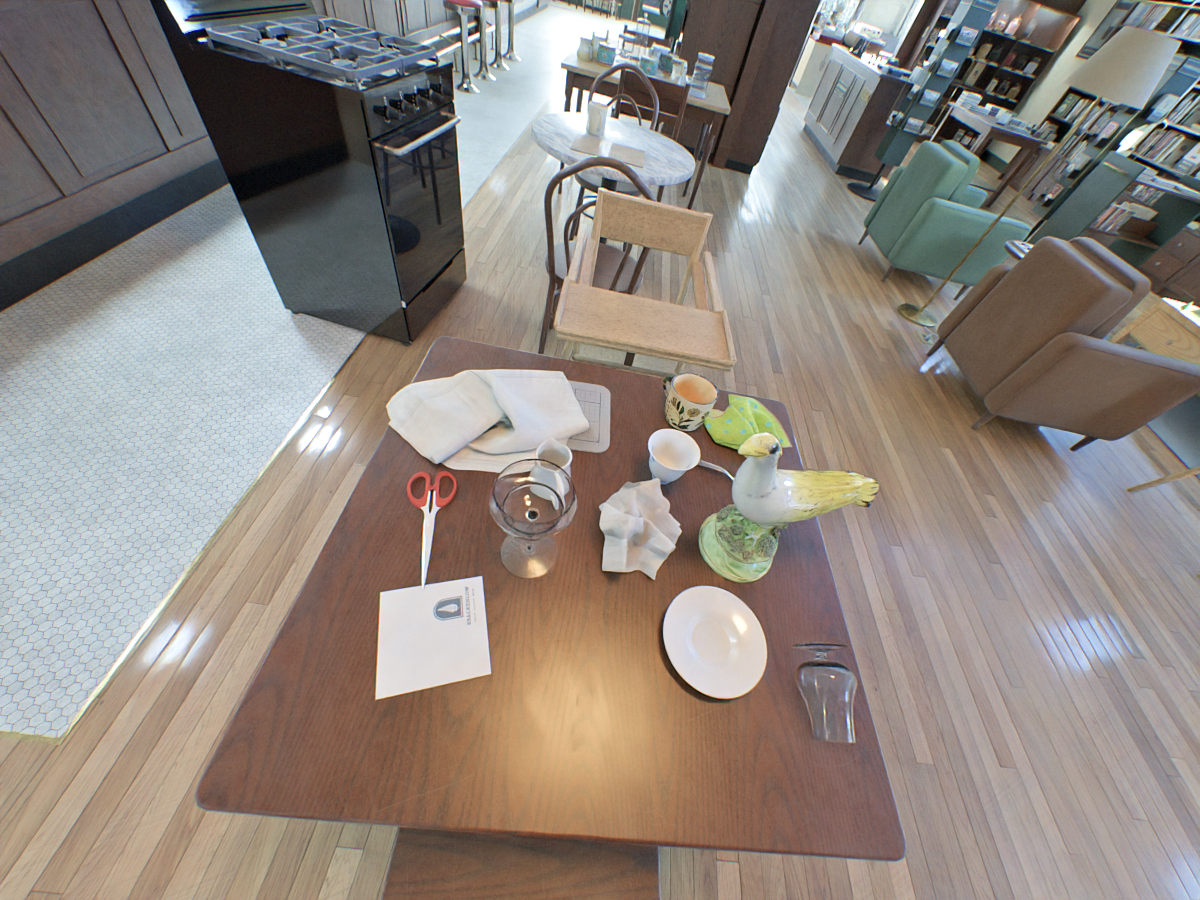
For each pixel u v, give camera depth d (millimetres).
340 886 888
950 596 1640
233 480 1381
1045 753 1338
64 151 1705
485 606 561
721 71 3859
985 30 6615
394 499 630
